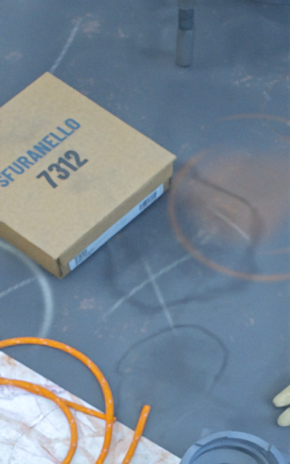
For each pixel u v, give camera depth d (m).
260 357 0.618
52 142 0.614
